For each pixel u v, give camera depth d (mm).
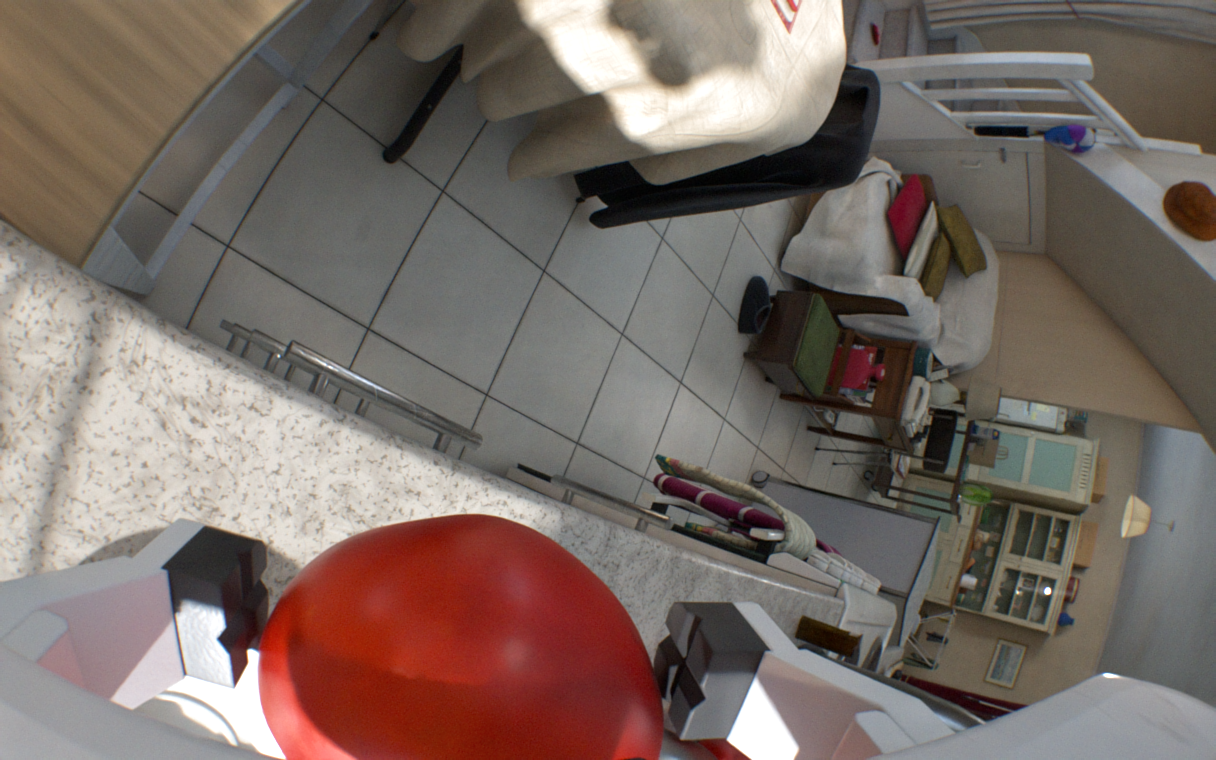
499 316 1316
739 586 443
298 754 51
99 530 118
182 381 139
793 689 66
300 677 51
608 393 1643
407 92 1021
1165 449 2966
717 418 2115
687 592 380
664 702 388
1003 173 2006
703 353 1978
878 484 3665
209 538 60
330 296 996
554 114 770
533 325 1398
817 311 2043
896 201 2043
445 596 57
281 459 169
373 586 57
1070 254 2044
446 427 347
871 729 52
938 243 2060
